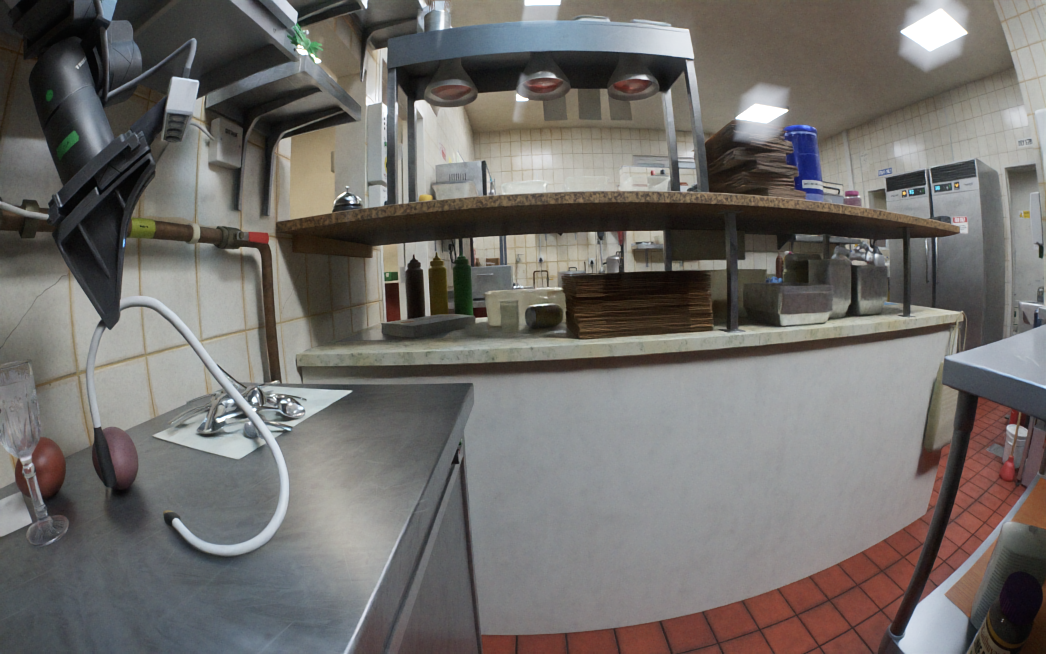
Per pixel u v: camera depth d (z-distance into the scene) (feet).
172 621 0.463
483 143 18.328
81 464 0.914
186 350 1.938
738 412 3.178
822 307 3.073
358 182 5.069
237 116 2.286
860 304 3.359
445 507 1.687
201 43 1.427
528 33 2.982
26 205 0.663
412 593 1.100
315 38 3.844
